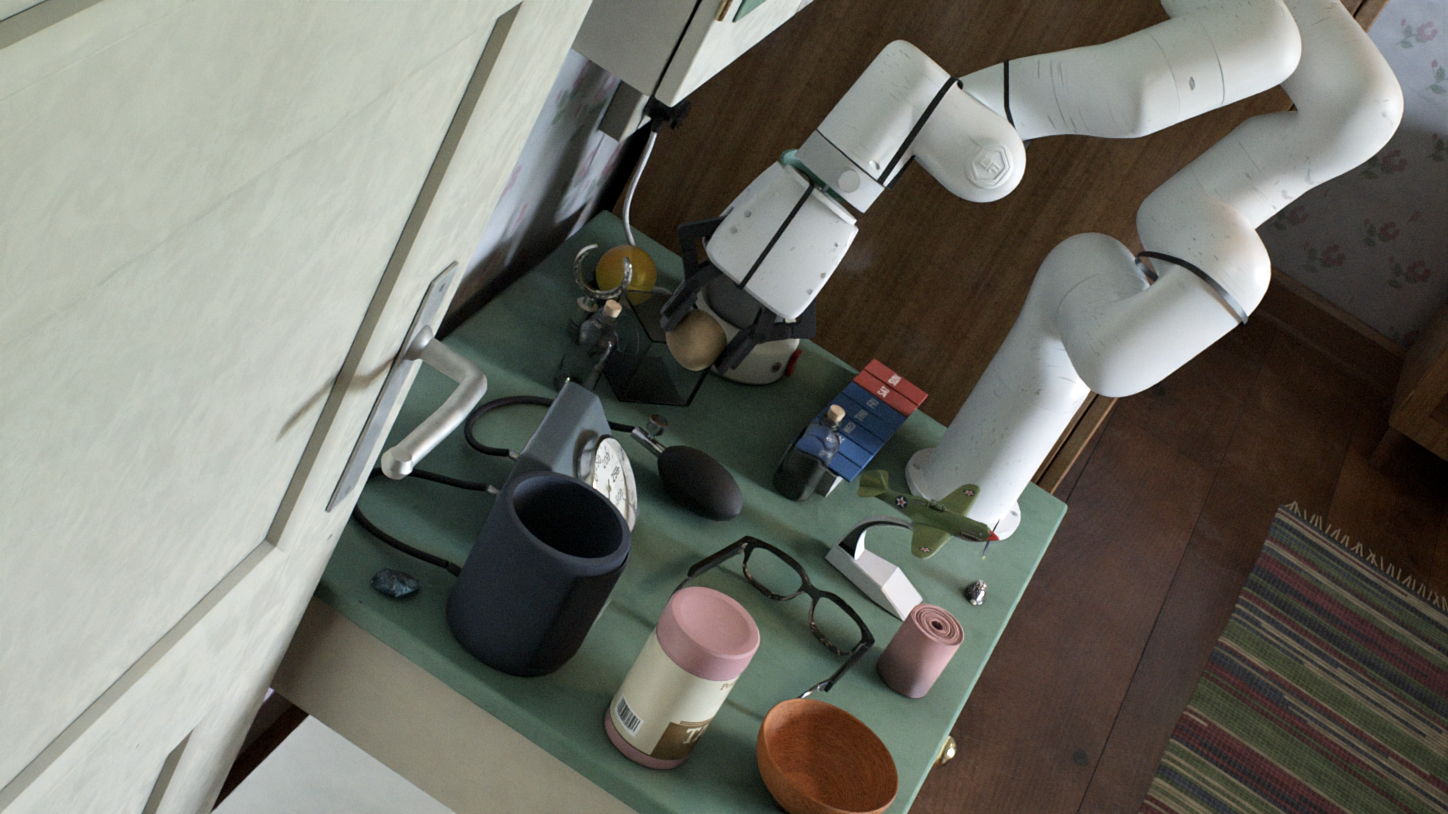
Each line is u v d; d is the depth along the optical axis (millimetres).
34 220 834
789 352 2297
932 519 2063
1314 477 4414
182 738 1612
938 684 2044
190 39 874
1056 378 2174
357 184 1279
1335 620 4013
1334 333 4836
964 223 2350
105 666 1372
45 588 1169
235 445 1358
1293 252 4813
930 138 1886
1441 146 4620
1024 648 3529
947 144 1887
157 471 1236
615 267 2252
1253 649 3816
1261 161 2066
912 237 2377
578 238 2368
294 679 1879
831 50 2327
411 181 1387
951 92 1884
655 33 1628
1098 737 3433
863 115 1881
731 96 2385
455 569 1837
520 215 2207
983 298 2376
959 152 1888
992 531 2052
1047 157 2291
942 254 2373
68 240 876
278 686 1889
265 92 989
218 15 887
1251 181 2072
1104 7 2211
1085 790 3317
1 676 1186
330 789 2370
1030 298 2178
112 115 846
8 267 837
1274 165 2063
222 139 973
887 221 2379
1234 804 3446
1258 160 2067
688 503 2059
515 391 2106
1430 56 4558
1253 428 4462
